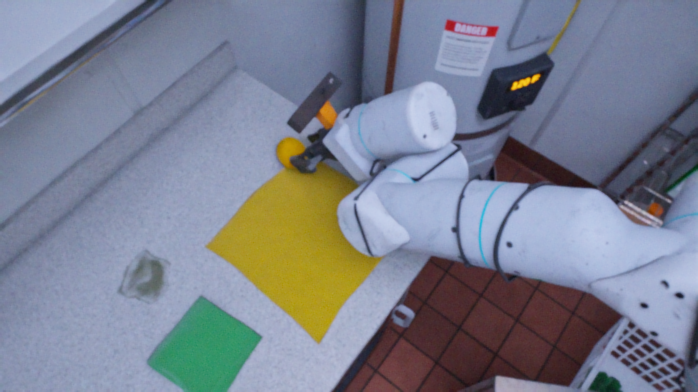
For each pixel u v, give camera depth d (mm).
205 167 1015
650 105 1490
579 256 437
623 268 415
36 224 911
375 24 1165
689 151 1452
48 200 902
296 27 1275
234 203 977
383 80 1273
